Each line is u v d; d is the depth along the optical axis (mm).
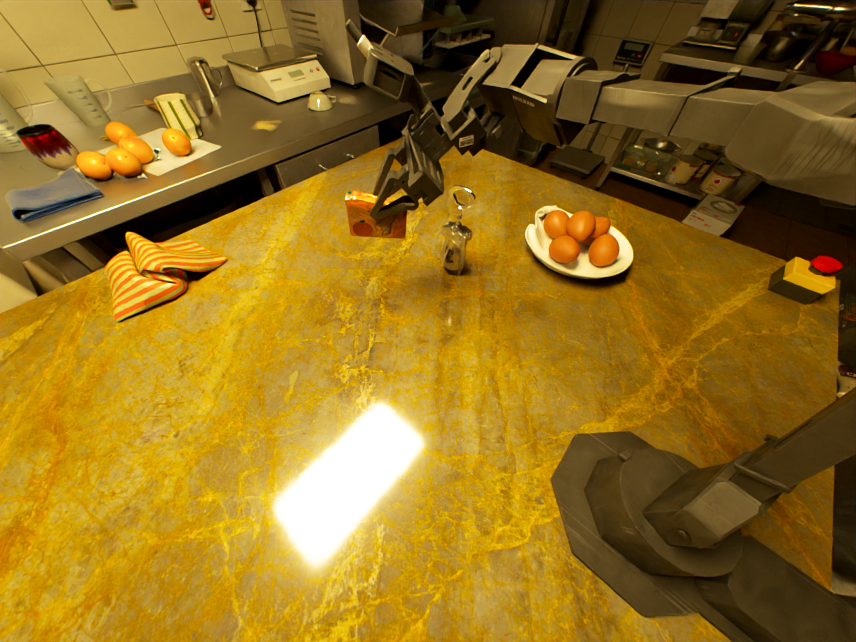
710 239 730
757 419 457
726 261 681
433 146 339
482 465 413
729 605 298
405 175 340
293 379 490
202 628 314
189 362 507
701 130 172
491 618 321
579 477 397
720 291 622
